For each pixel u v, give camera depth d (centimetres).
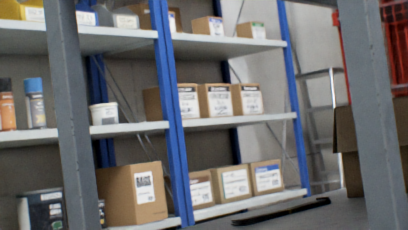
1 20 260.8
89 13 303.4
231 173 371.4
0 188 305.5
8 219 306.4
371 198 96.9
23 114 319.9
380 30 99.1
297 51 508.3
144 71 384.5
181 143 327.7
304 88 466.9
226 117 356.6
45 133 269.0
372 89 96.4
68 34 130.9
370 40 96.5
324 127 497.7
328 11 494.1
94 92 349.2
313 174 502.9
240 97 383.9
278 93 482.7
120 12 332.2
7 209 306.7
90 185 130.0
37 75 329.0
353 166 168.0
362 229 110.6
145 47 347.1
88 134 131.3
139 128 308.0
